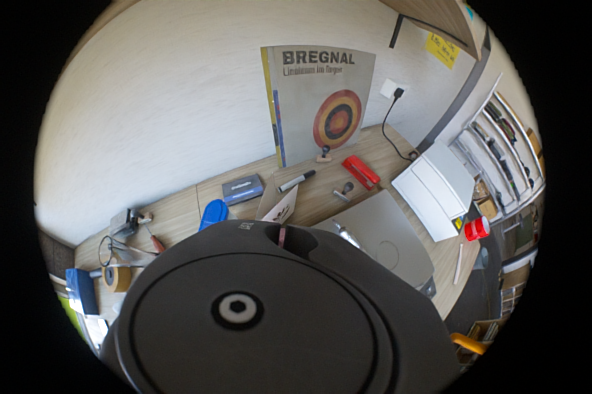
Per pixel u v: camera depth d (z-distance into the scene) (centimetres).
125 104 14.4
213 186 39.3
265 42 19.2
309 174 40.3
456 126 143.4
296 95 28.7
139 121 18.6
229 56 18.9
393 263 25.2
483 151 107.1
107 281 16.7
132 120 17.5
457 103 120.5
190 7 8.7
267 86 25.5
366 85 33.7
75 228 17.4
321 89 29.9
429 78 43.4
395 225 29.8
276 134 34.5
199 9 9.7
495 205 90.8
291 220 34.9
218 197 37.6
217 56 18.0
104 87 9.1
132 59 9.8
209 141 31.9
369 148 49.5
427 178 28.7
